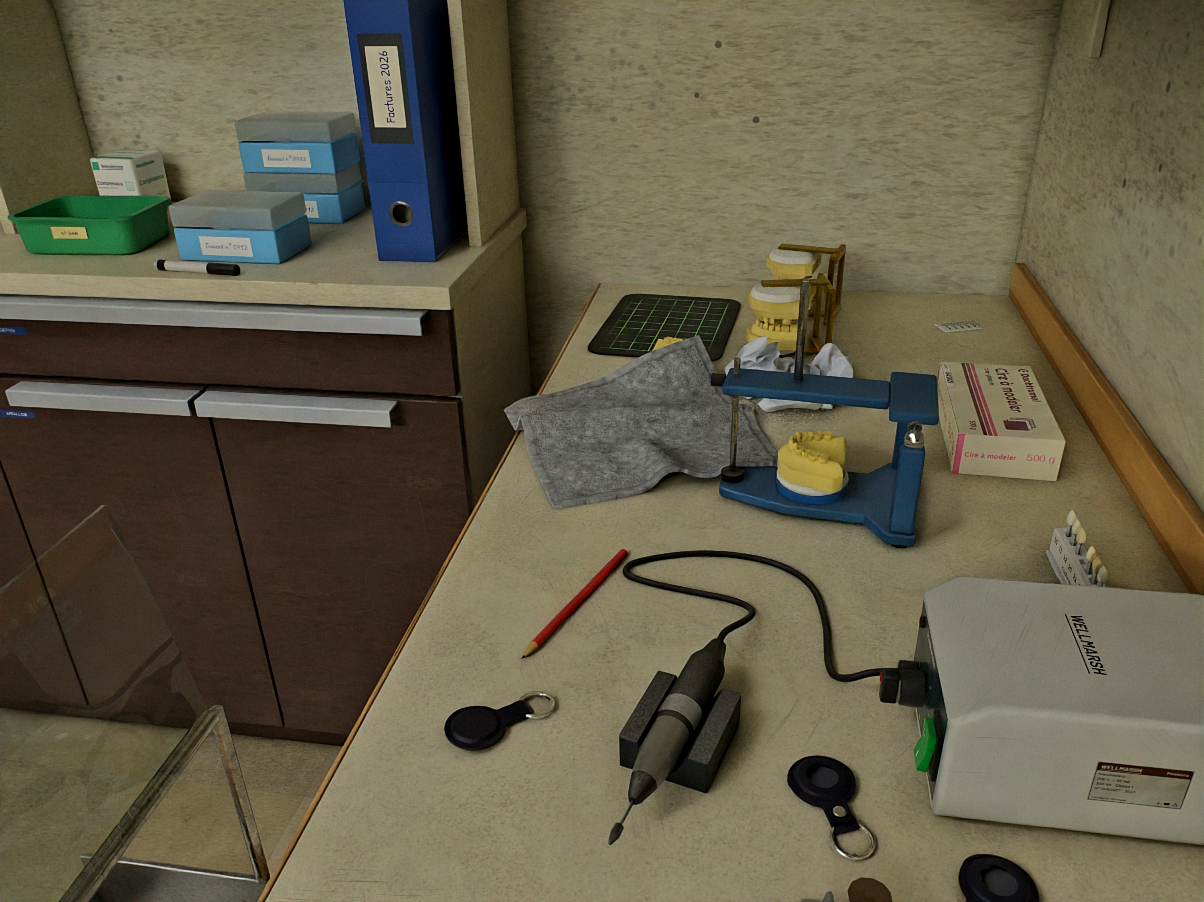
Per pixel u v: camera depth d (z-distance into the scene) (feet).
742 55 4.512
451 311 4.063
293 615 4.964
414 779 2.028
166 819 5.255
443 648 2.404
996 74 4.372
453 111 4.309
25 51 4.776
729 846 1.861
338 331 4.014
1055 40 4.262
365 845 1.882
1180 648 1.870
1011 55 4.327
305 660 5.102
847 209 4.761
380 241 4.195
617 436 3.365
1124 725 1.709
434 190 4.128
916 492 2.657
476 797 1.982
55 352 4.438
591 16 4.541
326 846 1.882
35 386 4.487
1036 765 1.781
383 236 4.182
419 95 3.891
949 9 4.282
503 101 4.615
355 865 1.842
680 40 4.526
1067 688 1.779
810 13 4.382
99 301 4.202
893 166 4.631
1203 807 1.762
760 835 1.882
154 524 4.830
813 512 2.866
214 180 5.247
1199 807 1.764
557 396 3.687
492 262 4.478
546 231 5.070
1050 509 2.916
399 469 4.425
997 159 4.540
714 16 4.454
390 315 3.959
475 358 4.415
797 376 2.807
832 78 4.494
